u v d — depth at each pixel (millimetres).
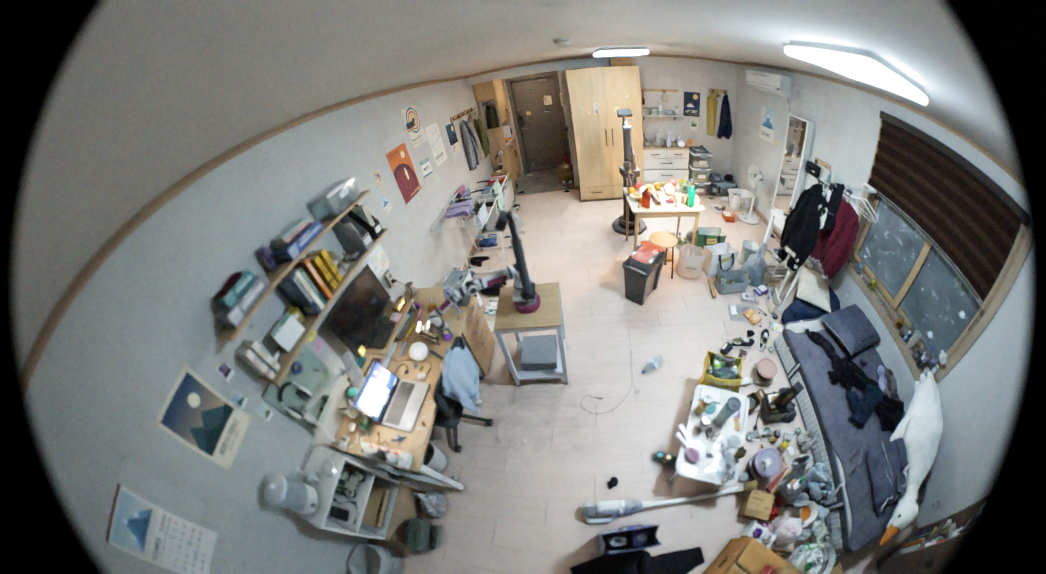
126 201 234
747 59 1988
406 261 2370
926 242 672
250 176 931
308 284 1169
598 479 1591
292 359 1018
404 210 2349
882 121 808
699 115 3620
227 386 777
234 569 385
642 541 1013
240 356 856
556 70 4444
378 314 1764
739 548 827
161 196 468
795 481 973
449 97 3208
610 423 1882
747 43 927
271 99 526
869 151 1113
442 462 1772
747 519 1059
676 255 3111
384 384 1499
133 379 330
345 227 1509
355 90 1229
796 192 2365
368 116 1786
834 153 1609
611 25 904
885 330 1159
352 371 1199
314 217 1389
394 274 2192
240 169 866
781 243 1841
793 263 1770
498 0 447
